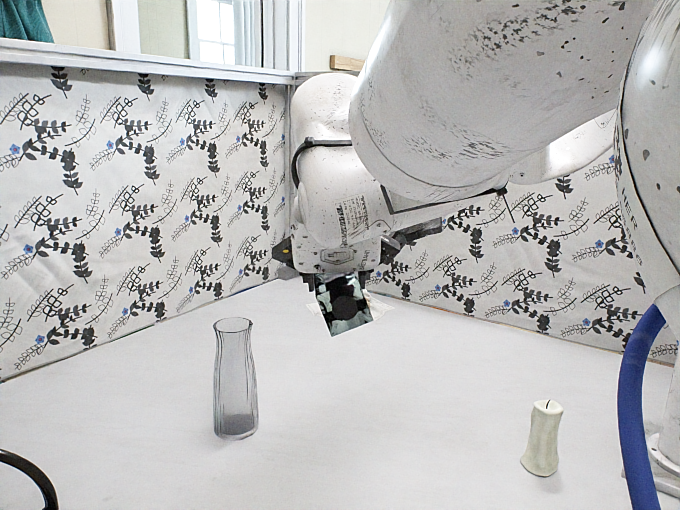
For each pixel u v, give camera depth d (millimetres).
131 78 1202
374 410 1009
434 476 832
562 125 163
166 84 1278
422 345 1294
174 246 1378
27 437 898
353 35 3085
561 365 1213
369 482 814
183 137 1349
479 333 1374
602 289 1275
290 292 1635
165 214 1340
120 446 882
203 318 1417
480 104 157
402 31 168
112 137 1186
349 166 375
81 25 1735
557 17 125
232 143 1497
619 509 774
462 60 146
